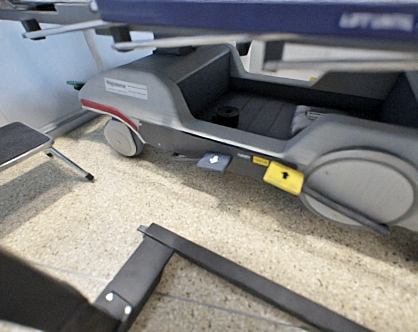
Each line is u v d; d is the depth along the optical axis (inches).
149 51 60.46
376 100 32.21
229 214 29.35
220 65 35.92
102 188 33.58
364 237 26.34
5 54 33.96
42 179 35.42
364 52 47.36
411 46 11.47
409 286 22.13
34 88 38.75
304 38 13.46
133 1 14.97
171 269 23.98
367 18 10.07
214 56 33.68
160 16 14.76
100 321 15.27
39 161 39.01
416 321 19.91
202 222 28.49
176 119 26.22
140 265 21.43
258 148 23.17
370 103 32.83
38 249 26.14
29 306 9.78
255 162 24.06
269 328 19.76
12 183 34.88
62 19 22.06
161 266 21.31
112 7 16.05
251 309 20.92
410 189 17.52
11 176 36.15
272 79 38.42
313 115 30.53
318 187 21.79
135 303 18.93
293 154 21.30
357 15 10.16
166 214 29.59
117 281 20.34
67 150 41.36
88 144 42.72
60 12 21.57
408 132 17.06
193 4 13.26
